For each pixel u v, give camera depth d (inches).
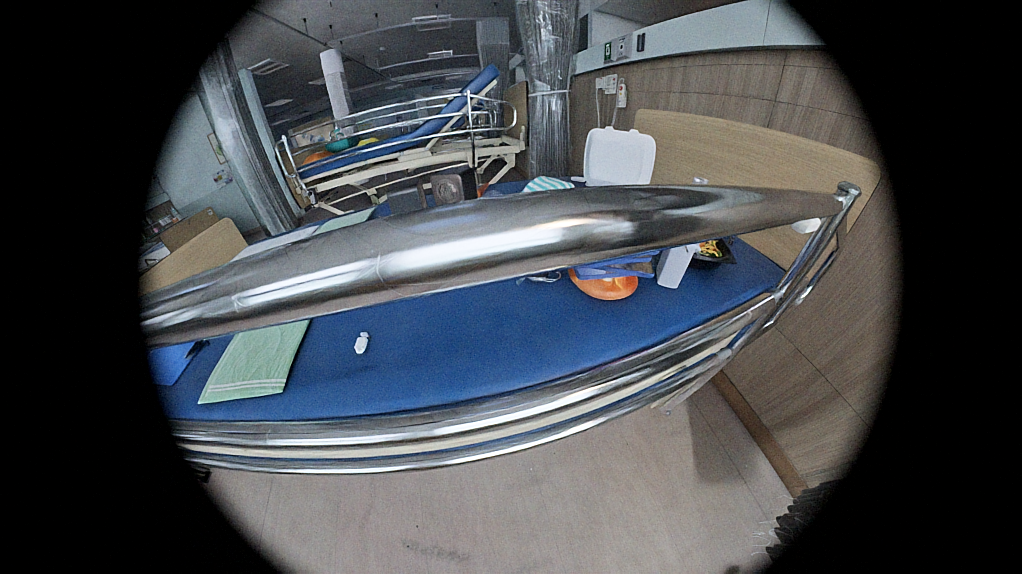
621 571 15.59
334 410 9.20
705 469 23.53
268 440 4.18
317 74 117.07
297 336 12.08
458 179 25.25
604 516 21.46
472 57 178.91
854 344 12.32
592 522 21.05
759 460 21.89
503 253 2.12
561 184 28.46
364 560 15.74
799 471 16.14
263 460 6.86
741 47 16.08
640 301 14.69
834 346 14.60
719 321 7.38
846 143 10.48
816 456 14.44
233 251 26.45
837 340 14.29
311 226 29.95
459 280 2.18
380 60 134.82
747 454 23.25
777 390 21.91
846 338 13.26
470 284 2.29
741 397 28.04
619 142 22.75
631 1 30.39
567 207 2.21
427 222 2.00
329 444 4.62
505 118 90.65
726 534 15.75
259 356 10.48
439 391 10.54
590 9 37.59
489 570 16.83
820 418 15.14
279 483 20.68
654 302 14.54
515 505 23.56
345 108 93.30
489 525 21.41
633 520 20.41
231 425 4.13
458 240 2.00
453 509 22.88
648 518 20.23
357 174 61.25
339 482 23.44
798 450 17.12
